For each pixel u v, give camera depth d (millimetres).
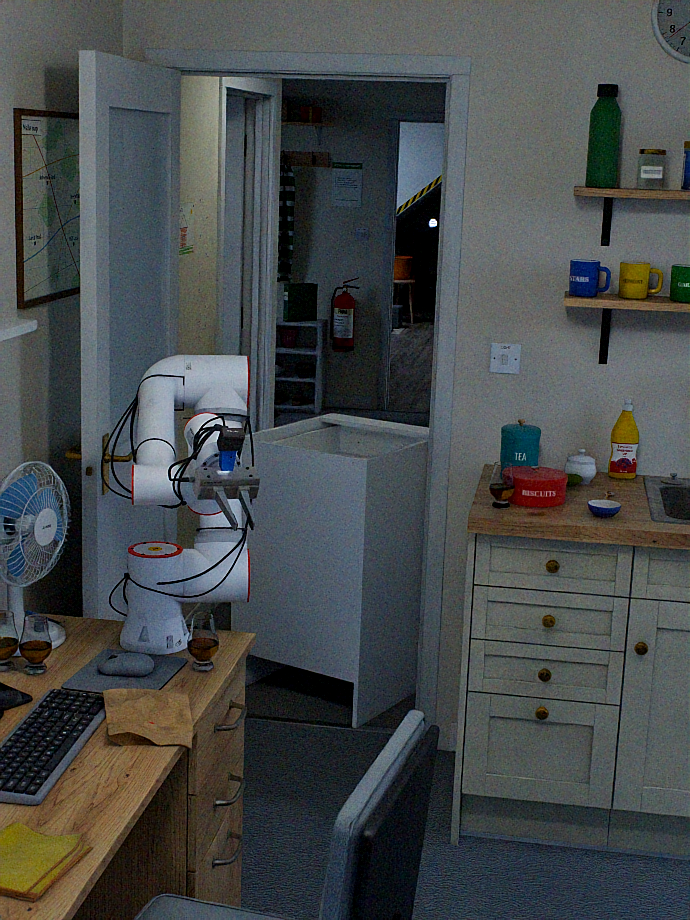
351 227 9557
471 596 3520
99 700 2638
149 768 2405
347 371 9780
